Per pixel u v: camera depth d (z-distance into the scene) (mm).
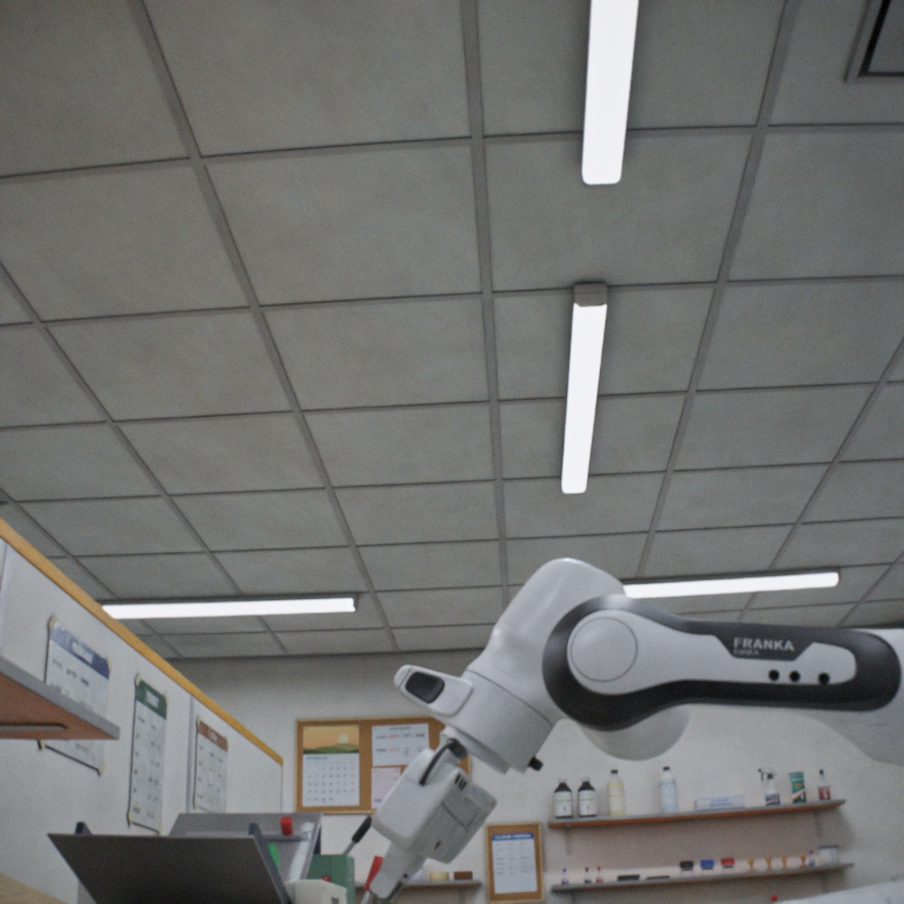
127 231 2541
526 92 2178
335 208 2501
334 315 2913
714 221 2583
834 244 2674
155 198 2435
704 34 2037
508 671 899
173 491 3933
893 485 4099
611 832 5539
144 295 2789
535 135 2289
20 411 3337
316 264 2699
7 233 2518
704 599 5316
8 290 2735
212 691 5961
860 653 775
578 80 2149
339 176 2398
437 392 3320
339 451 3671
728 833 5499
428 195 2471
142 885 1562
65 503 4008
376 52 2064
